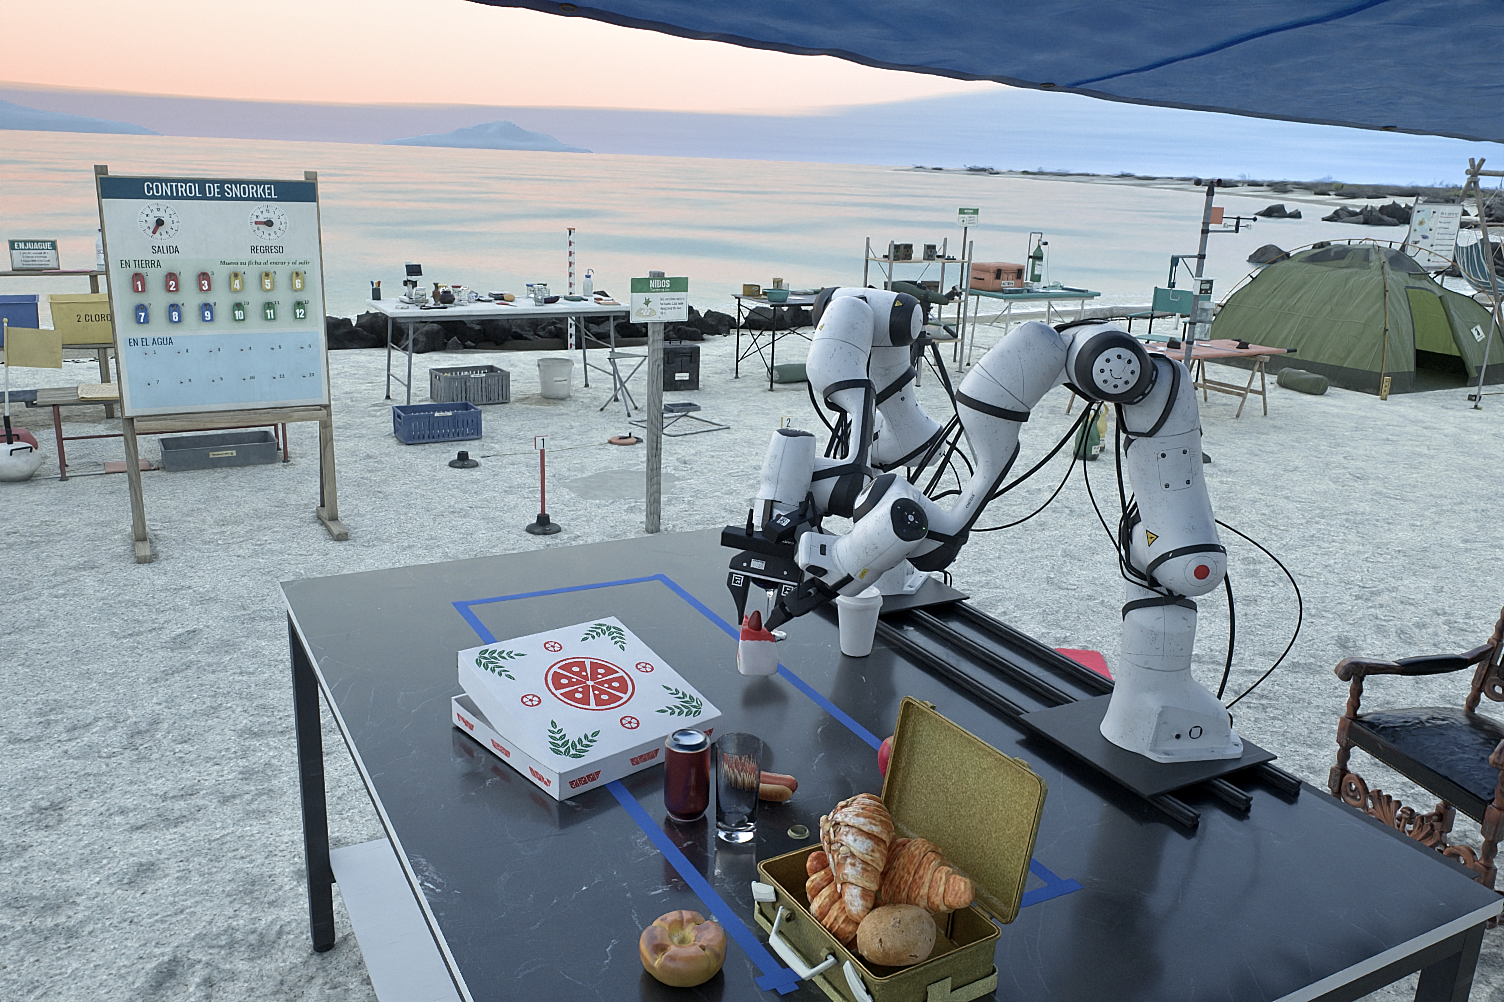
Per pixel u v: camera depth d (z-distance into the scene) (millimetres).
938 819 1518
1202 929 1524
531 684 1907
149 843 3206
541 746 1787
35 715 3881
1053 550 5999
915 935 1313
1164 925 1529
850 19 1727
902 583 2590
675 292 5717
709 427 8415
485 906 1511
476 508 6302
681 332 12467
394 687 2109
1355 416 9775
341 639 2303
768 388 9938
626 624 2434
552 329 13400
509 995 1354
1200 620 5134
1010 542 6100
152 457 7037
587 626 2095
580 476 7007
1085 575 5647
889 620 2514
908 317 2253
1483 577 5856
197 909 2941
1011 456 1840
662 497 6646
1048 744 1999
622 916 1502
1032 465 7710
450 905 1510
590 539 5874
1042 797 1352
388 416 8346
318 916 2774
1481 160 14166
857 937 1346
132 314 5186
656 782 1826
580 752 1793
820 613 2537
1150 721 1906
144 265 5160
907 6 1661
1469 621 5253
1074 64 1911
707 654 2304
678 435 8096
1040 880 1615
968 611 2536
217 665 4303
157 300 5219
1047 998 1385
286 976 2718
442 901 1517
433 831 1671
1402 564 6005
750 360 11282
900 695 2160
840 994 1374
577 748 1799
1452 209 14027
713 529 3079
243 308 5380
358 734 1936
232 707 3991
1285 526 6582
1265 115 2257
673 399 9330
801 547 1860
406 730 1956
